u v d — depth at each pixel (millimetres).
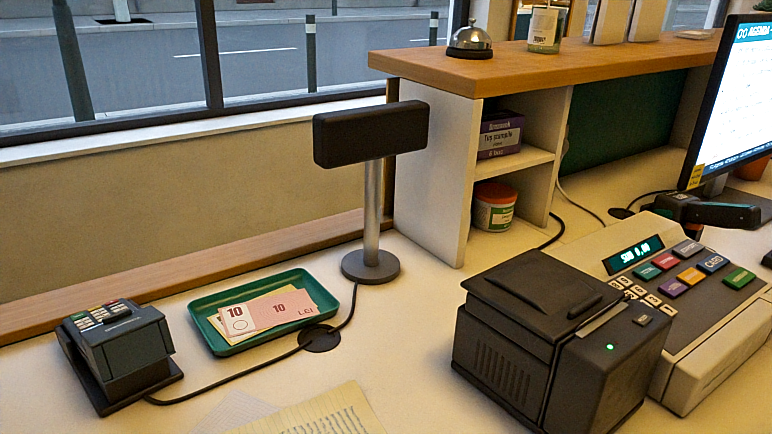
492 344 583
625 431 578
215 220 2183
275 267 863
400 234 983
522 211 1056
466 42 878
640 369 538
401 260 898
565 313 549
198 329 713
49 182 1755
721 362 597
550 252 738
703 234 1027
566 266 637
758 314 675
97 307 675
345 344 696
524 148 977
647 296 675
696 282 714
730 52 867
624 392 532
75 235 1872
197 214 2125
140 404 589
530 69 821
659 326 536
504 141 921
